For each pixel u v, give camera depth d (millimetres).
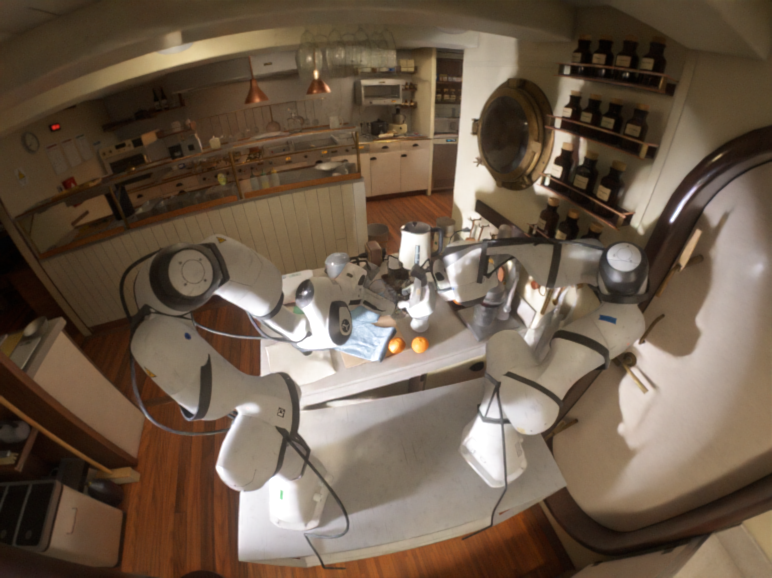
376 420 895
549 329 934
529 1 479
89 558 806
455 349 1039
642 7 234
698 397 544
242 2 374
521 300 1106
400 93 3555
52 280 1832
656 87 384
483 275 777
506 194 1059
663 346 642
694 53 318
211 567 1043
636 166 541
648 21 274
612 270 487
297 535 632
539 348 1001
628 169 564
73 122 2120
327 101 3691
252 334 2271
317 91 1815
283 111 3601
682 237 520
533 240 650
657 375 668
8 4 97
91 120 2430
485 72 934
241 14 388
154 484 1330
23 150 1499
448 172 4289
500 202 1108
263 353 1050
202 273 379
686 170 429
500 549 1107
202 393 403
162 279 341
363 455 807
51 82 356
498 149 939
